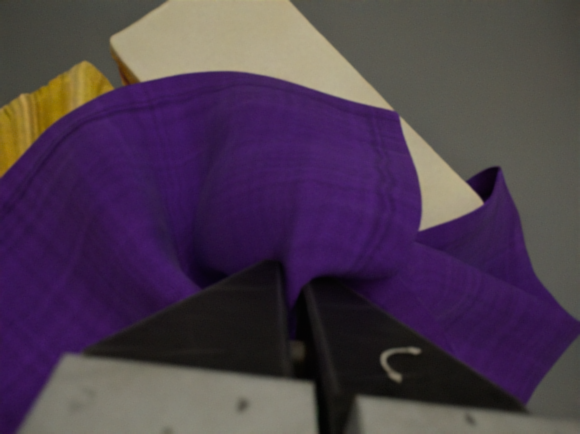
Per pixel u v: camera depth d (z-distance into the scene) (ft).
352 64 0.778
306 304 0.283
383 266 0.341
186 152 0.508
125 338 0.201
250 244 0.379
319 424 0.192
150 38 0.557
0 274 0.442
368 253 0.335
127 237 0.392
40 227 0.457
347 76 0.561
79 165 0.442
